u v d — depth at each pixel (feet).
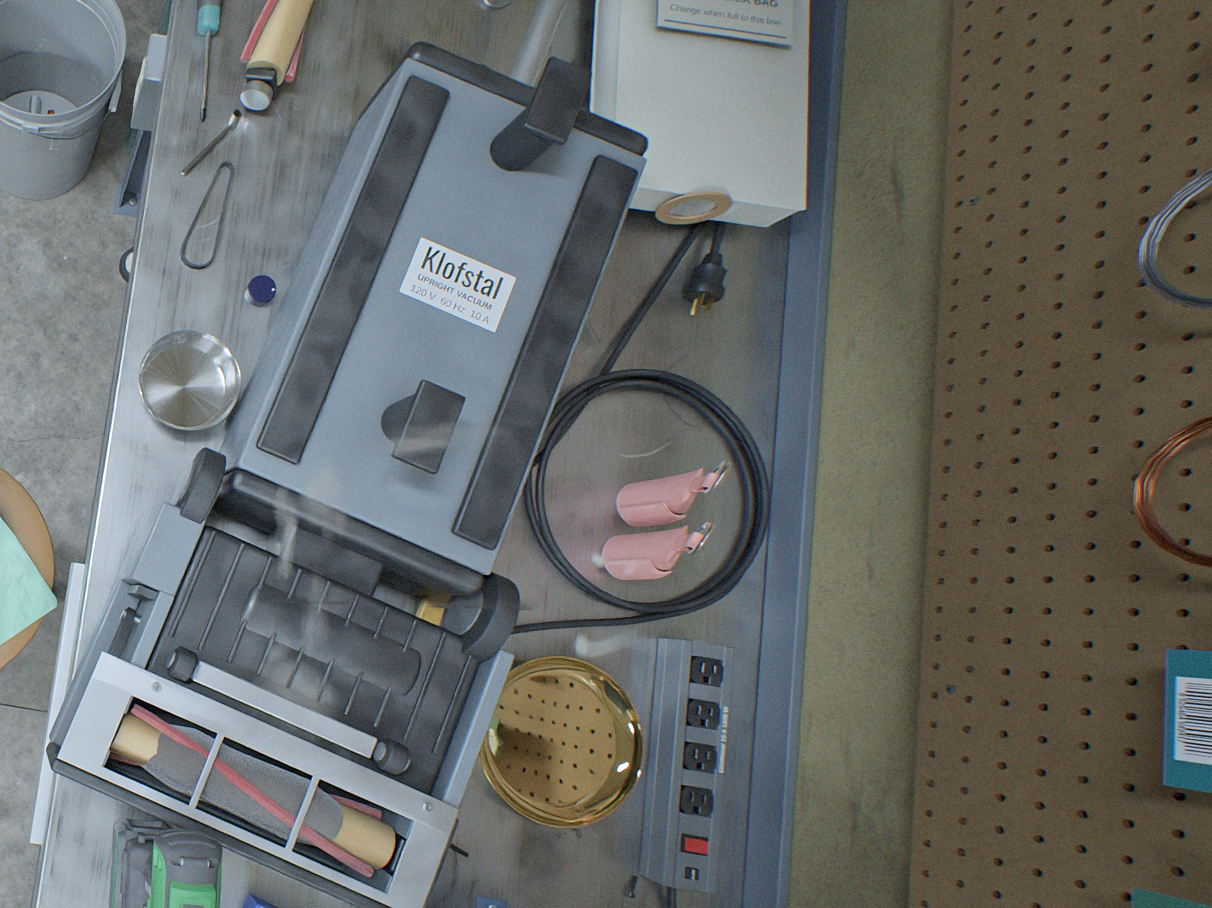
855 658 2.703
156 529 2.560
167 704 2.500
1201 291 1.973
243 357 3.063
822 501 2.900
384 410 2.599
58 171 5.714
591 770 2.933
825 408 2.945
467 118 2.702
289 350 2.612
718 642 2.995
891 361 2.744
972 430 2.403
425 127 2.668
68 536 5.880
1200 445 1.932
